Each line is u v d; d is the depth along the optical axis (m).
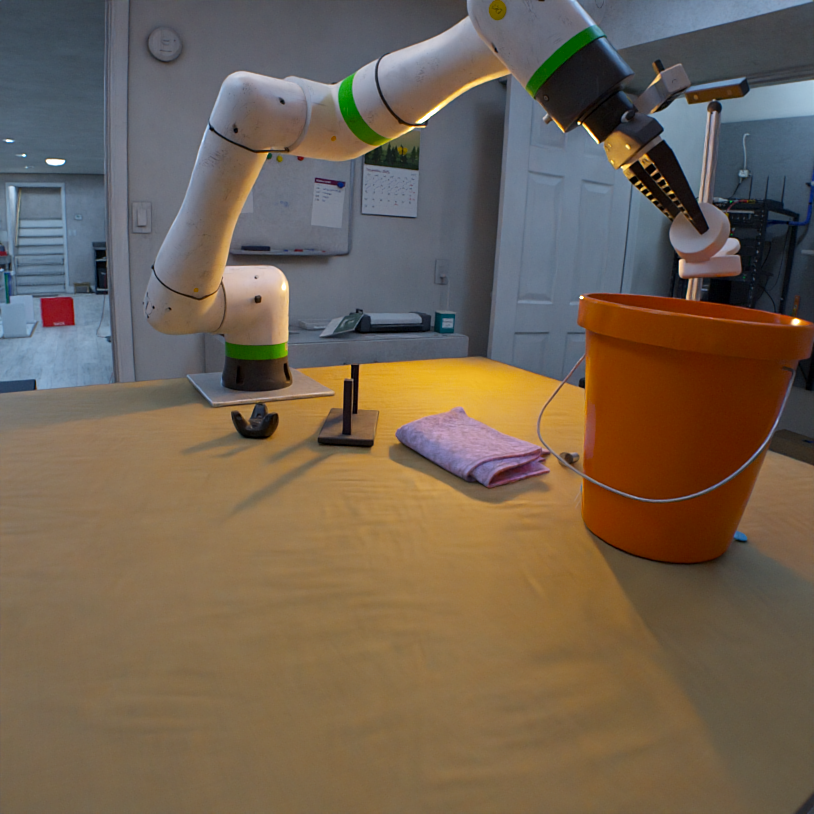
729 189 3.042
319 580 0.564
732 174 3.011
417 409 1.161
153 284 1.016
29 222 11.836
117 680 0.408
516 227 2.490
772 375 0.527
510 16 0.550
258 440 0.942
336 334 2.314
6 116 5.118
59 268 11.346
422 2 2.365
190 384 1.267
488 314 2.997
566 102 0.571
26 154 7.676
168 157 2.082
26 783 0.311
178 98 2.035
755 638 0.482
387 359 2.273
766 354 0.504
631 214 2.774
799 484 0.848
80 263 10.883
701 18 1.709
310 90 0.848
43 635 0.447
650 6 1.869
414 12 2.362
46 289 10.905
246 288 1.127
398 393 1.274
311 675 0.434
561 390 1.378
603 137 0.590
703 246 0.581
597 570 0.599
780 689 0.416
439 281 2.797
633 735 0.379
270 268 1.200
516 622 0.510
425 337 2.352
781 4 1.478
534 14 0.540
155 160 2.062
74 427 0.953
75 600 0.498
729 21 1.627
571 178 2.534
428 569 0.593
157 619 0.485
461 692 0.423
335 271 2.536
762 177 2.858
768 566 0.606
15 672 0.401
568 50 0.543
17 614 0.468
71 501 0.688
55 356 5.249
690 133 2.999
